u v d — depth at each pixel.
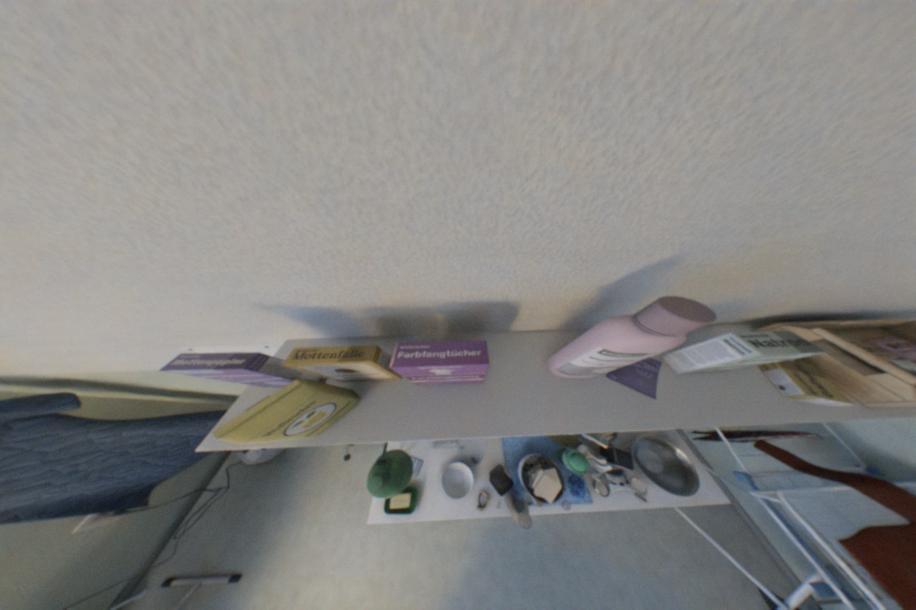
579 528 1.154
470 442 0.864
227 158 0.135
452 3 0.088
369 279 0.255
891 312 0.420
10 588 0.746
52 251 0.197
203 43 0.095
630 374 0.331
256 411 0.193
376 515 0.699
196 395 1.034
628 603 0.968
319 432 0.270
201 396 1.071
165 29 0.091
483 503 0.719
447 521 1.180
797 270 0.275
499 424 0.289
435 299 0.304
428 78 0.107
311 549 1.104
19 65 0.098
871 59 0.107
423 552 1.092
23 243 0.188
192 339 0.400
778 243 0.227
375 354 0.247
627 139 0.135
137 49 0.095
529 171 0.150
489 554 1.085
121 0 0.085
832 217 0.198
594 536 1.130
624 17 0.093
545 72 0.107
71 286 0.244
